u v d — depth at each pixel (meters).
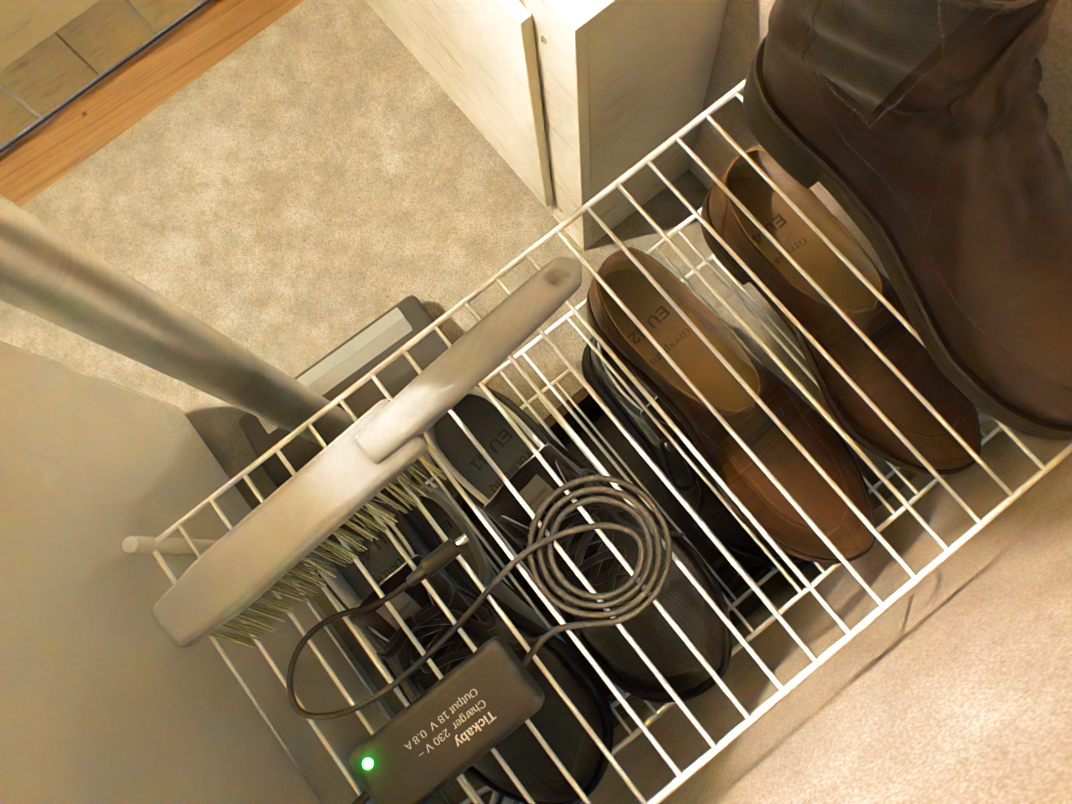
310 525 0.408
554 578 0.579
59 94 1.029
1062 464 0.552
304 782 0.580
